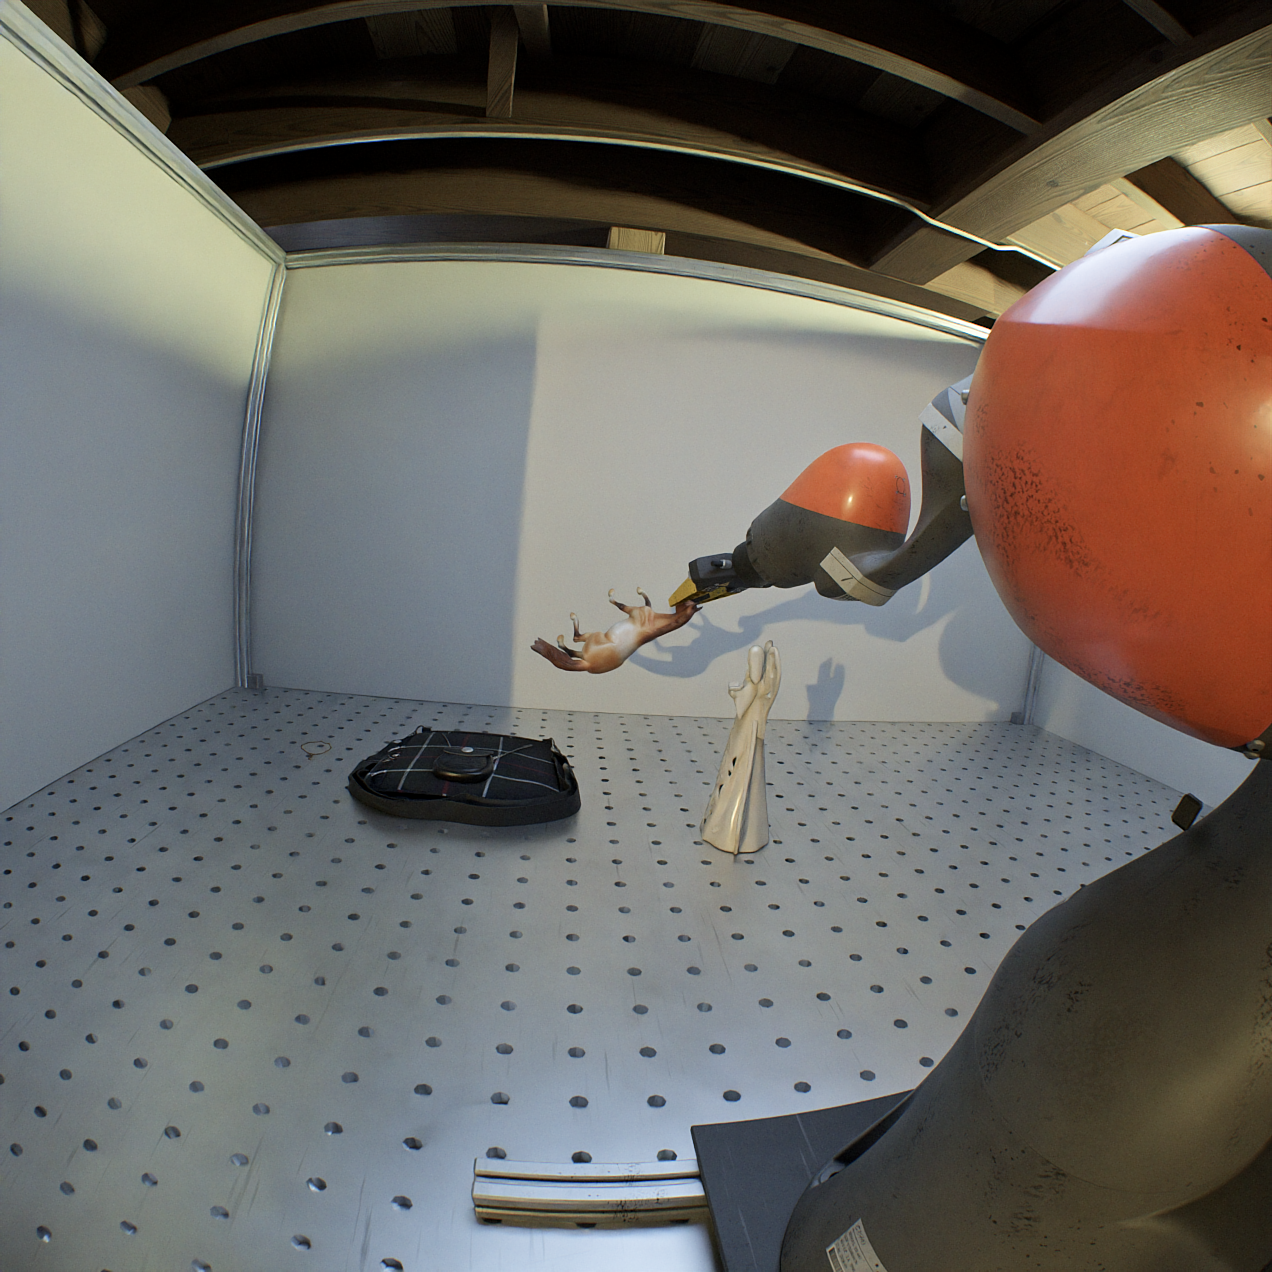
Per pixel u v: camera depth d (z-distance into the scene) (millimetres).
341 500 1176
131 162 481
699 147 999
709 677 1308
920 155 1041
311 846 612
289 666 1211
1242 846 119
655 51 905
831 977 476
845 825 804
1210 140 534
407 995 411
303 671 1216
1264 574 81
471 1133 286
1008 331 135
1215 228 84
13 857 383
